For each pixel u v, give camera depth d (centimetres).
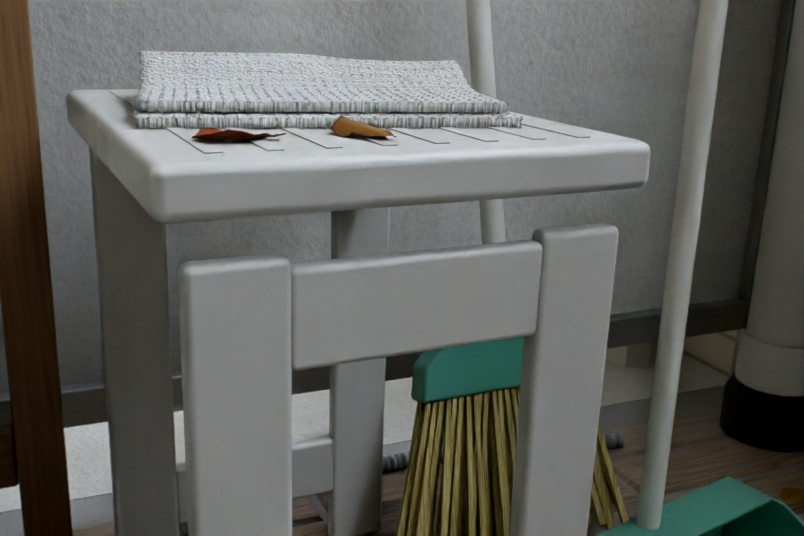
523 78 87.5
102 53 71.6
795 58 88.8
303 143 40.5
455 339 43.4
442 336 43.0
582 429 48.6
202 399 38.3
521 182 41.8
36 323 62.5
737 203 103.2
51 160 72.3
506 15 84.9
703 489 74.7
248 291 37.9
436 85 54.7
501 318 44.2
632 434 99.4
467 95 51.9
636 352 118.6
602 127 92.8
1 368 75.3
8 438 64.8
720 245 104.0
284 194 36.8
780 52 98.5
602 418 104.1
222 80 51.9
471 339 43.8
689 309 102.9
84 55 71.1
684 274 62.8
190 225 78.3
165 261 64.3
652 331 101.5
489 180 41.0
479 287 43.1
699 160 60.5
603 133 47.0
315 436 97.5
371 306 40.8
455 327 43.2
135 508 68.5
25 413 63.9
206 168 35.3
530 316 45.0
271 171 36.4
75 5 69.9
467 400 73.8
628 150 44.1
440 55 83.4
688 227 61.8
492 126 47.4
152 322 65.0
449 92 53.2
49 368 63.7
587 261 45.5
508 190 41.6
